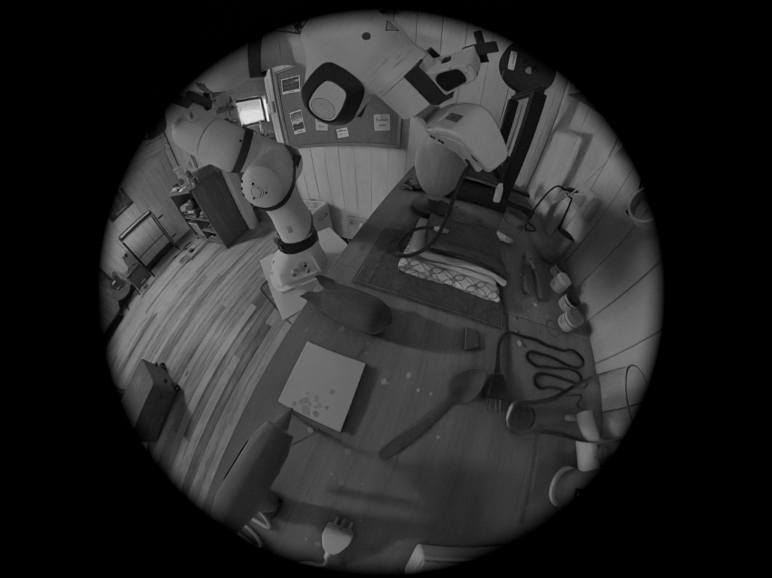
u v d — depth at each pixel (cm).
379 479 15.4
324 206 116.5
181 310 113.3
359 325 24.0
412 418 20.3
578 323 23.9
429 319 29.3
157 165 105.3
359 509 12.8
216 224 141.4
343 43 7.8
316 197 125.3
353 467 16.3
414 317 29.5
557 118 36.2
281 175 28.3
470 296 31.7
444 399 21.7
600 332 22.9
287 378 22.8
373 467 16.4
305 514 11.6
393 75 11.4
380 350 26.0
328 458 16.8
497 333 27.6
